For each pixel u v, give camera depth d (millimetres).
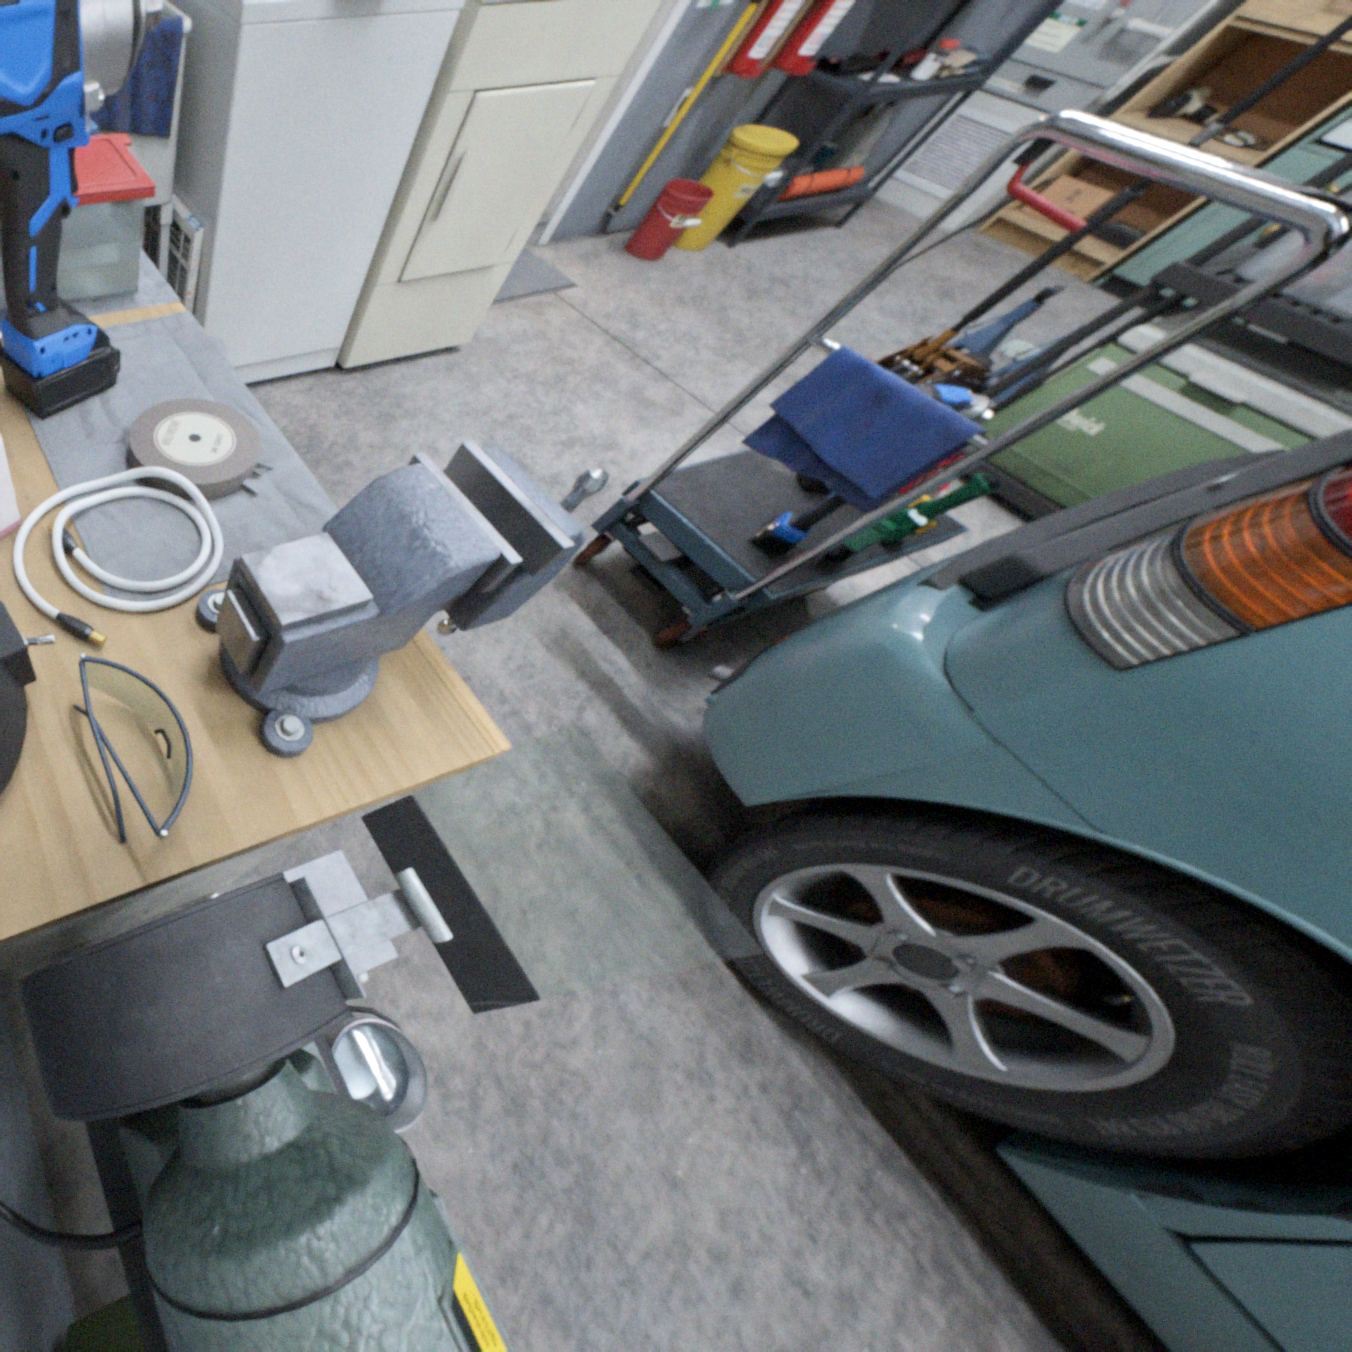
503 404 2036
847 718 860
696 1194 967
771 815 1303
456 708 374
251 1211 176
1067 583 689
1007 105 2585
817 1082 1051
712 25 2076
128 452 487
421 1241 171
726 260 2618
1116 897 672
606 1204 957
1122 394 1595
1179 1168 733
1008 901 757
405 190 1593
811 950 1032
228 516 452
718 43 2139
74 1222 927
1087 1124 749
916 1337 888
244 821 333
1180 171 672
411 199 1599
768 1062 1064
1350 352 1316
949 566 866
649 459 1909
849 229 2813
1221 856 596
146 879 315
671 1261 924
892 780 827
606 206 2596
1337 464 913
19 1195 806
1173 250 2388
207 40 1299
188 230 1587
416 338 2051
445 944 173
